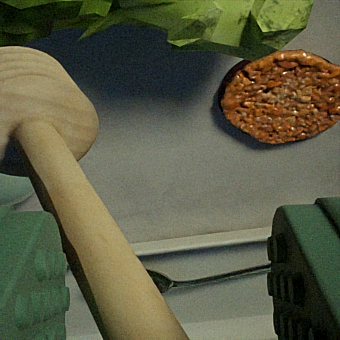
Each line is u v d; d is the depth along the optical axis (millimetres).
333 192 416
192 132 392
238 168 406
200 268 449
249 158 402
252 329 474
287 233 63
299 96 368
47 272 61
